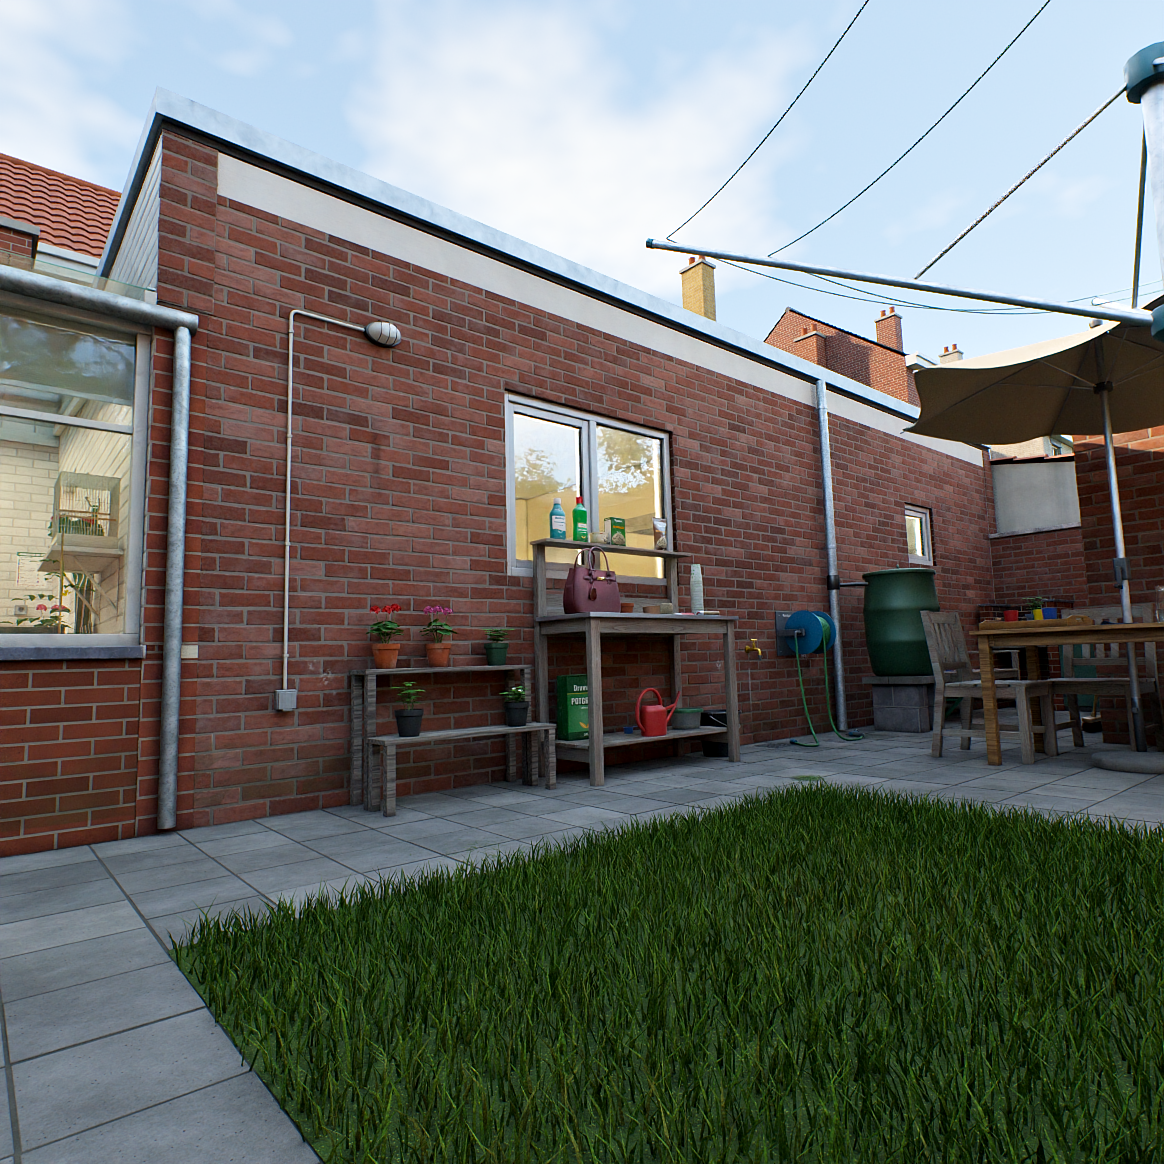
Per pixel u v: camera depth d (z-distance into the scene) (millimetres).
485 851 2476
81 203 11213
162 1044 1255
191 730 2991
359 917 1765
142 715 2886
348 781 3388
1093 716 5477
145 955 1649
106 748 2801
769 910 1702
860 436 6778
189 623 3026
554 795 3473
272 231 3419
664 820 2667
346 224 3661
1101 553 4866
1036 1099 1034
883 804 2904
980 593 8146
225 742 3073
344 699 3414
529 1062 1129
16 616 6095
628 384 4854
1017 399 4566
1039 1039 1102
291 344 3402
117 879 2263
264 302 3360
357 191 3680
